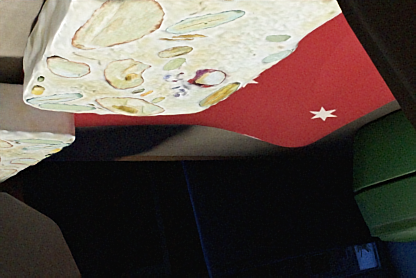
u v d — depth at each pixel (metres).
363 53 0.158
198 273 1.608
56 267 0.081
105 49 0.097
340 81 0.173
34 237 0.080
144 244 1.980
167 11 0.087
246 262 0.359
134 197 2.019
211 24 0.091
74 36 0.092
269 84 0.176
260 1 0.086
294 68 0.167
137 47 0.097
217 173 0.353
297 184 0.439
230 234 0.354
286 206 0.422
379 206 0.262
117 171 2.007
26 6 0.109
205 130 0.229
